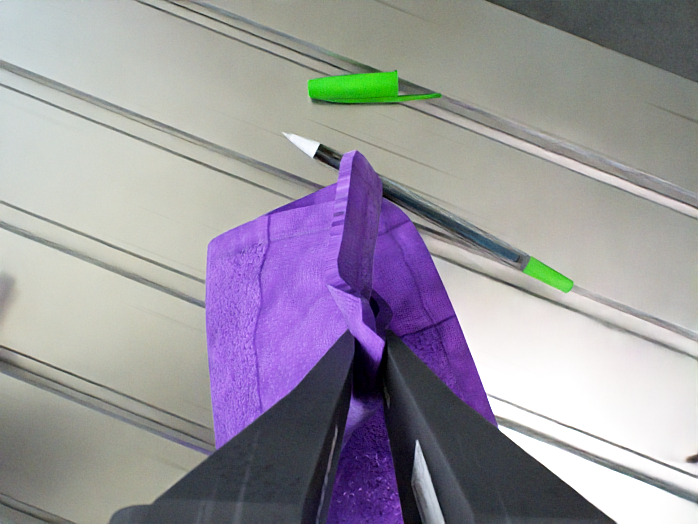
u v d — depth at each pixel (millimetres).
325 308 182
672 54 1138
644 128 264
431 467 111
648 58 1137
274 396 187
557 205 262
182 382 256
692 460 256
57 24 264
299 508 88
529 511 90
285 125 263
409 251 248
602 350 258
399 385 135
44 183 260
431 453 110
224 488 91
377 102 263
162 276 270
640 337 259
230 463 97
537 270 252
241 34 277
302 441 105
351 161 174
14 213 271
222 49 264
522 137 272
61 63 263
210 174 261
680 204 274
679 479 268
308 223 206
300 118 263
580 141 263
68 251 260
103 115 274
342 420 138
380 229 247
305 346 180
